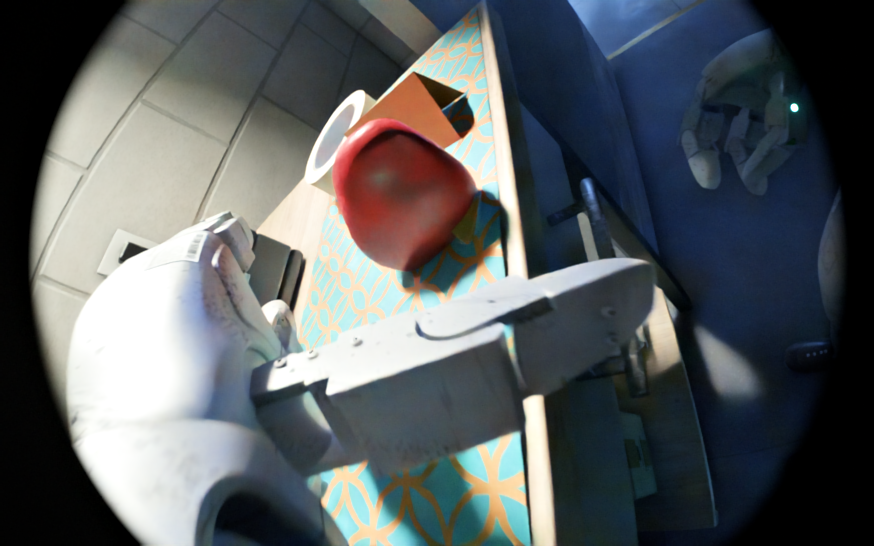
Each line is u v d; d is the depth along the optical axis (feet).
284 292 1.200
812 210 2.362
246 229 0.586
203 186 2.171
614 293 0.259
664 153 3.529
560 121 2.098
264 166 2.559
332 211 1.287
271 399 0.234
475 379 0.224
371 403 0.219
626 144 3.453
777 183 2.636
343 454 0.257
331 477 0.697
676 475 1.967
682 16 3.896
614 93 3.875
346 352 0.249
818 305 2.150
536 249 0.618
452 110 0.917
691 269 2.962
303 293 1.203
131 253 1.649
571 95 2.465
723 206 2.929
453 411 0.230
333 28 3.792
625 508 0.721
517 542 0.397
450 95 0.894
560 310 0.246
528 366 0.250
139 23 2.126
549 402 0.471
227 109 2.483
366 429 0.225
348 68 3.723
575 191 1.617
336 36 3.778
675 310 2.943
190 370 0.194
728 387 2.443
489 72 0.864
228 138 2.415
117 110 1.890
